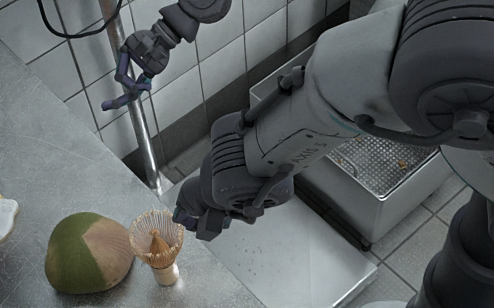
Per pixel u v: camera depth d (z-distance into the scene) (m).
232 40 1.904
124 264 0.857
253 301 0.855
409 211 1.821
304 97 0.437
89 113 1.689
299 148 0.475
